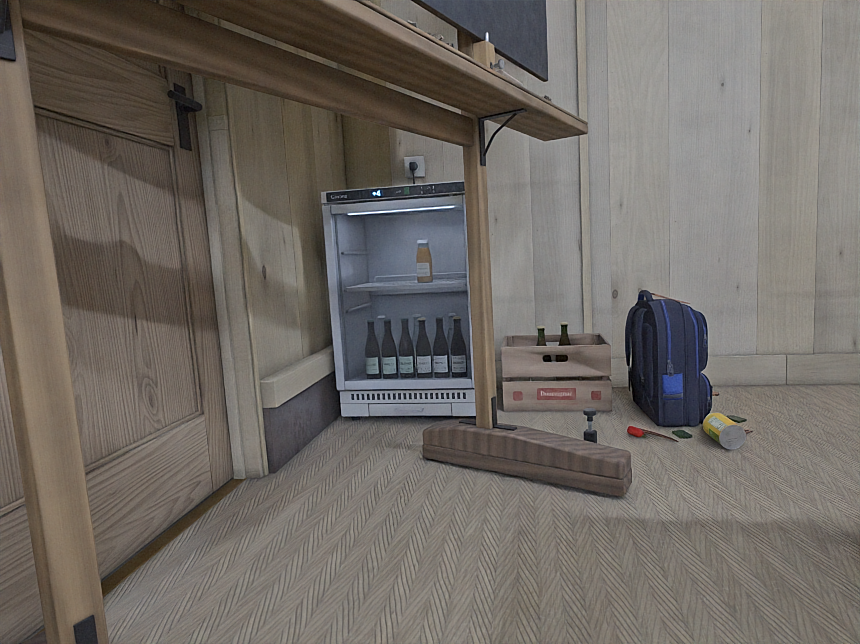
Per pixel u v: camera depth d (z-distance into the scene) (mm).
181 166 1364
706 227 2189
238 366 1514
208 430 1438
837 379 2164
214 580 1056
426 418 2029
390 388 1955
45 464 595
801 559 1014
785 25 2052
